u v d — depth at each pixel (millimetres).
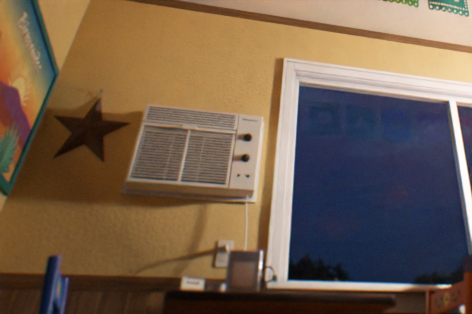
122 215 2326
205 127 2575
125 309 2109
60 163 2387
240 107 2835
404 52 3443
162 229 2338
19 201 2242
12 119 2132
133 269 2208
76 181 2359
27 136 2335
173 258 2278
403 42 3492
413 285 2552
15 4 1971
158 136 2473
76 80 2659
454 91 3354
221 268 2309
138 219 2335
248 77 2970
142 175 2339
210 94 2832
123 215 2328
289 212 2598
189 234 2358
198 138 2525
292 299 1599
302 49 3210
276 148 2727
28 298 2039
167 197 2426
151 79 2785
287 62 3100
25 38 2122
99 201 2335
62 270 2132
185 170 2410
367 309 1733
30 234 2178
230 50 3050
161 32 2988
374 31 3474
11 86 2065
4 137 2082
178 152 2453
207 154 2488
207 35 3069
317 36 3310
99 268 2174
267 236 2452
